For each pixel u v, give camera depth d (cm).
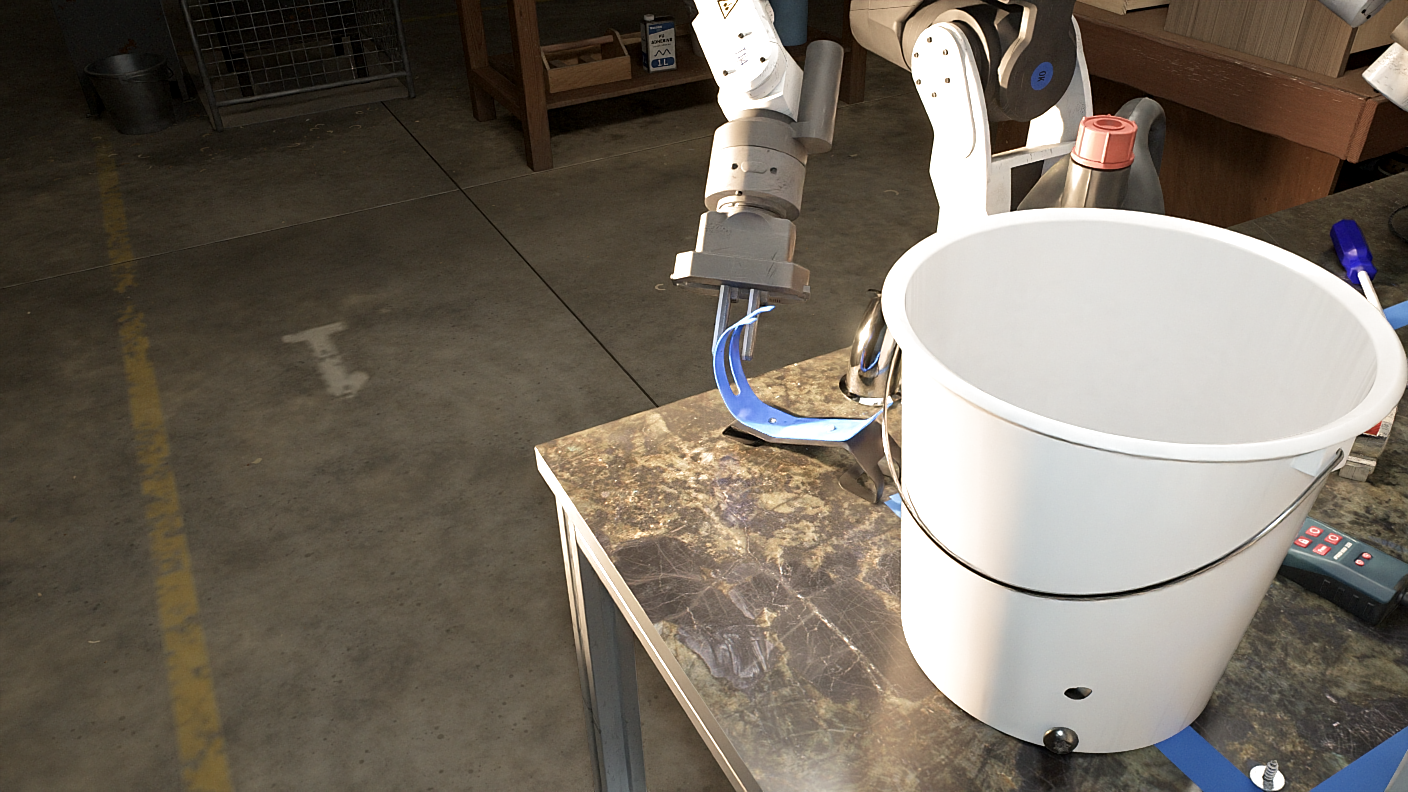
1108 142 80.5
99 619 180.4
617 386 237.6
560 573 187.1
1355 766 64.1
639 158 355.0
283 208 327.1
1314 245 123.2
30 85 442.9
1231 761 64.6
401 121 392.8
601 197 328.0
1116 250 70.6
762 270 90.8
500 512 201.6
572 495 87.8
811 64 93.3
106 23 393.9
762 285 90.8
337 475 212.6
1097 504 52.7
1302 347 63.4
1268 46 192.6
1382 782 63.1
